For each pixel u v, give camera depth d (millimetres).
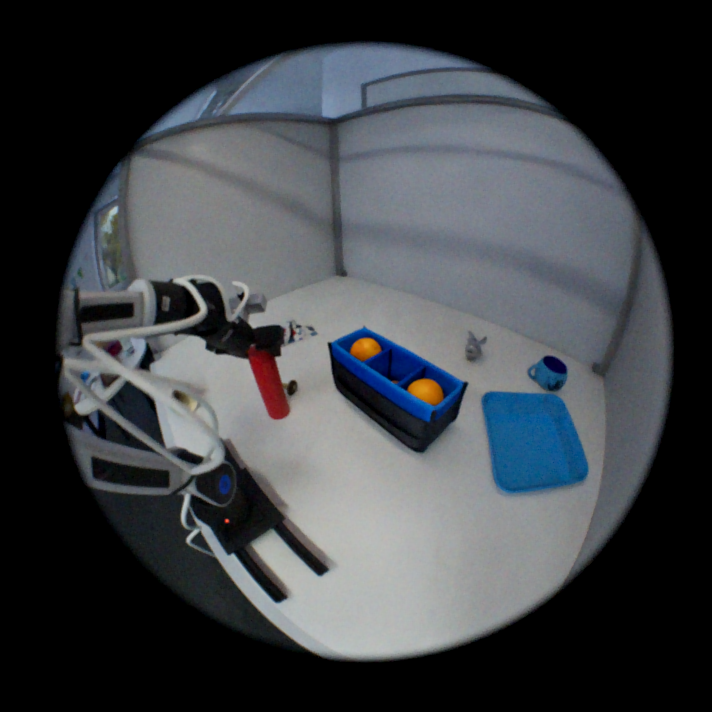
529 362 663
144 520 784
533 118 345
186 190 587
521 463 393
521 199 577
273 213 916
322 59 665
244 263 924
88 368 71
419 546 294
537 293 693
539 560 213
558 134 321
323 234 1161
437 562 266
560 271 596
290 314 952
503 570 224
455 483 386
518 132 429
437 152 675
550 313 684
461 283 897
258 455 442
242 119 555
